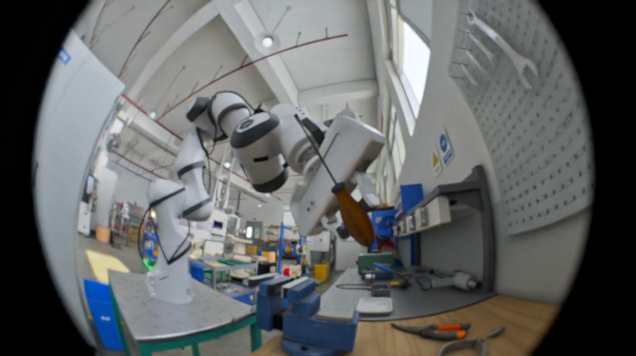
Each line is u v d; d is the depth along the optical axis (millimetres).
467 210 629
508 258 273
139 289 265
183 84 3639
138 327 116
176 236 397
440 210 534
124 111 3292
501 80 259
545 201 136
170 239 381
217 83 3834
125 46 1699
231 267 1406
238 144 297
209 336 251
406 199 1278
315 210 257
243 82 3905
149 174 10271
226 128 452
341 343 240
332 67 3508
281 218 11658
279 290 341
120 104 2856
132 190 8617
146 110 4266
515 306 125
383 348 238
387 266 1023
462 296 389
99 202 2043
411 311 415
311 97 4008
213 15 1732
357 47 2950
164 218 383
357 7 2108
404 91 1885
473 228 557
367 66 3375
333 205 259
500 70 246
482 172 482
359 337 308
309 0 2051
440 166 960
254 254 8157
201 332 236
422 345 204
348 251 6359
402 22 1279
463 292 421
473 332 157
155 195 368
